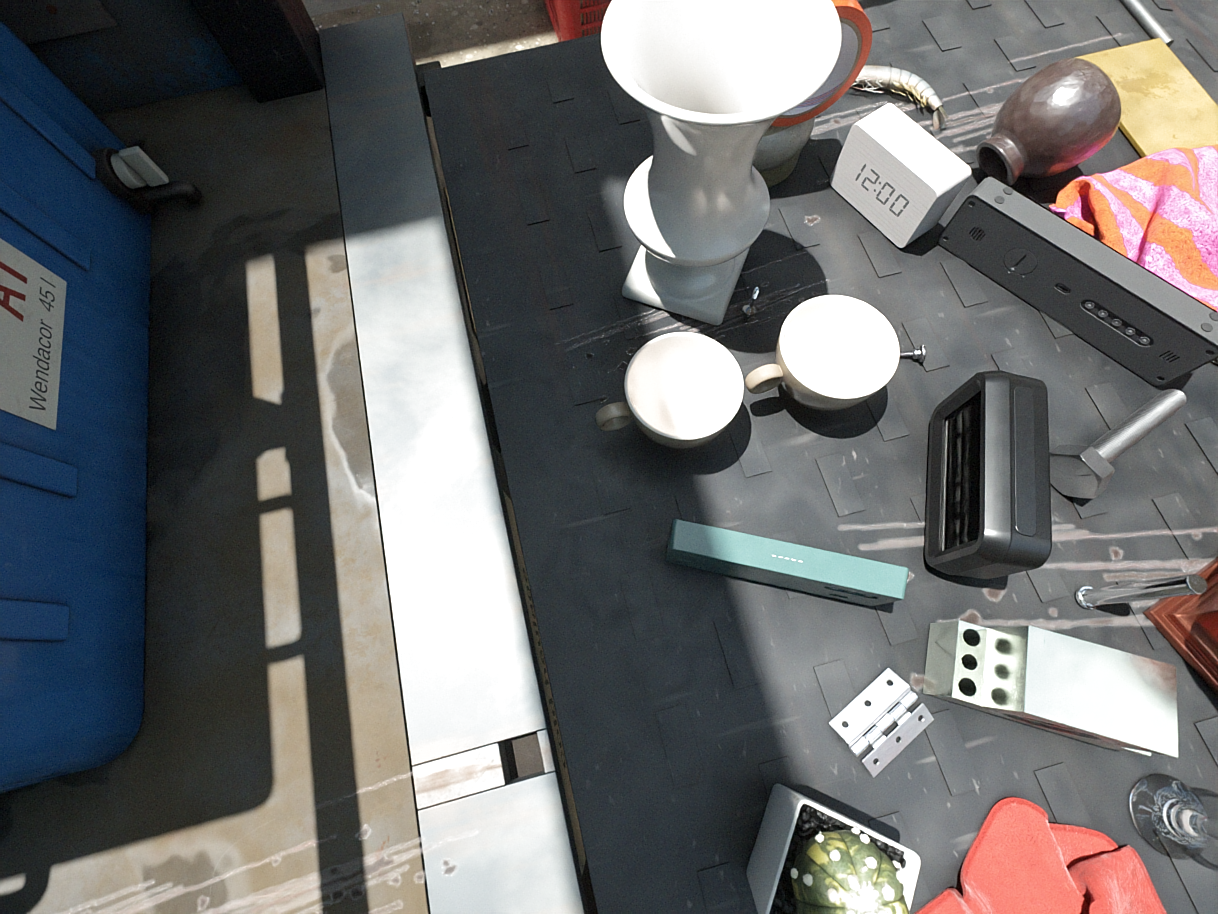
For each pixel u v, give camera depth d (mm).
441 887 384
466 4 1770
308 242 566
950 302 519
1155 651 417
